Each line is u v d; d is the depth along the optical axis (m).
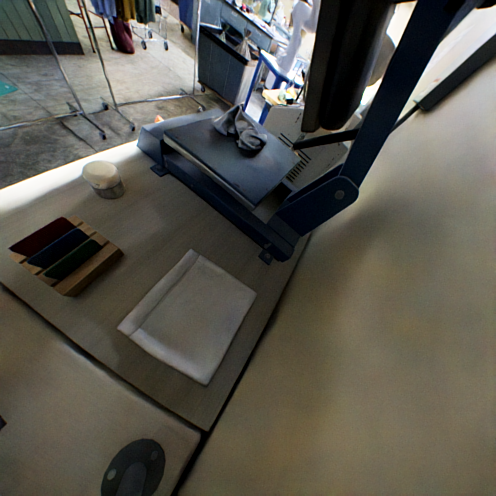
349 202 0.293
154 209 0.342
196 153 0.290
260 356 0.295
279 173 0.374
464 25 0.687
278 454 0.142
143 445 0.195
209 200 0.391
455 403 0.081
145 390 0.224
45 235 0.205
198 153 0.292
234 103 2.138
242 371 0.307
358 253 0.264
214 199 0.378
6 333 0.185
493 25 0.289
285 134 0.784
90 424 0.187
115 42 1.807
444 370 0.095
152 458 0.190
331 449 0.114
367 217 0.313
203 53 1.797
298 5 0.957
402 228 0.213
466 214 0.146
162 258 0.311
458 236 0.141
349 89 0.128
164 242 0.324
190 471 0.215
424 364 0.105
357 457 0.099
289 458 0.132
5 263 0.209
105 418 0.195
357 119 1.286
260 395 0.221
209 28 1.728
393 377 0.116
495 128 0.175
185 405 0.236
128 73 1.750
